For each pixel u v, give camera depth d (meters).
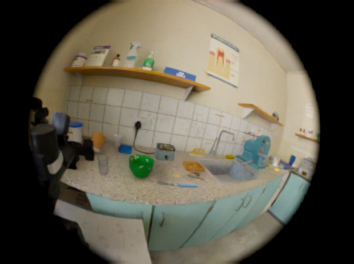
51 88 0.402
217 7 0.660
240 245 0.571
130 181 0.441
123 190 0.369
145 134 0.905
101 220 0.231
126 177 0.461
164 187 0.461
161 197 0.390
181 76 0.717
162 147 0.744
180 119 0.943
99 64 0.583
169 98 0.885
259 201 0.667
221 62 0.921
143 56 0.766
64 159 0.142
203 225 0.506
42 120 0.299
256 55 0.999
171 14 0.678
